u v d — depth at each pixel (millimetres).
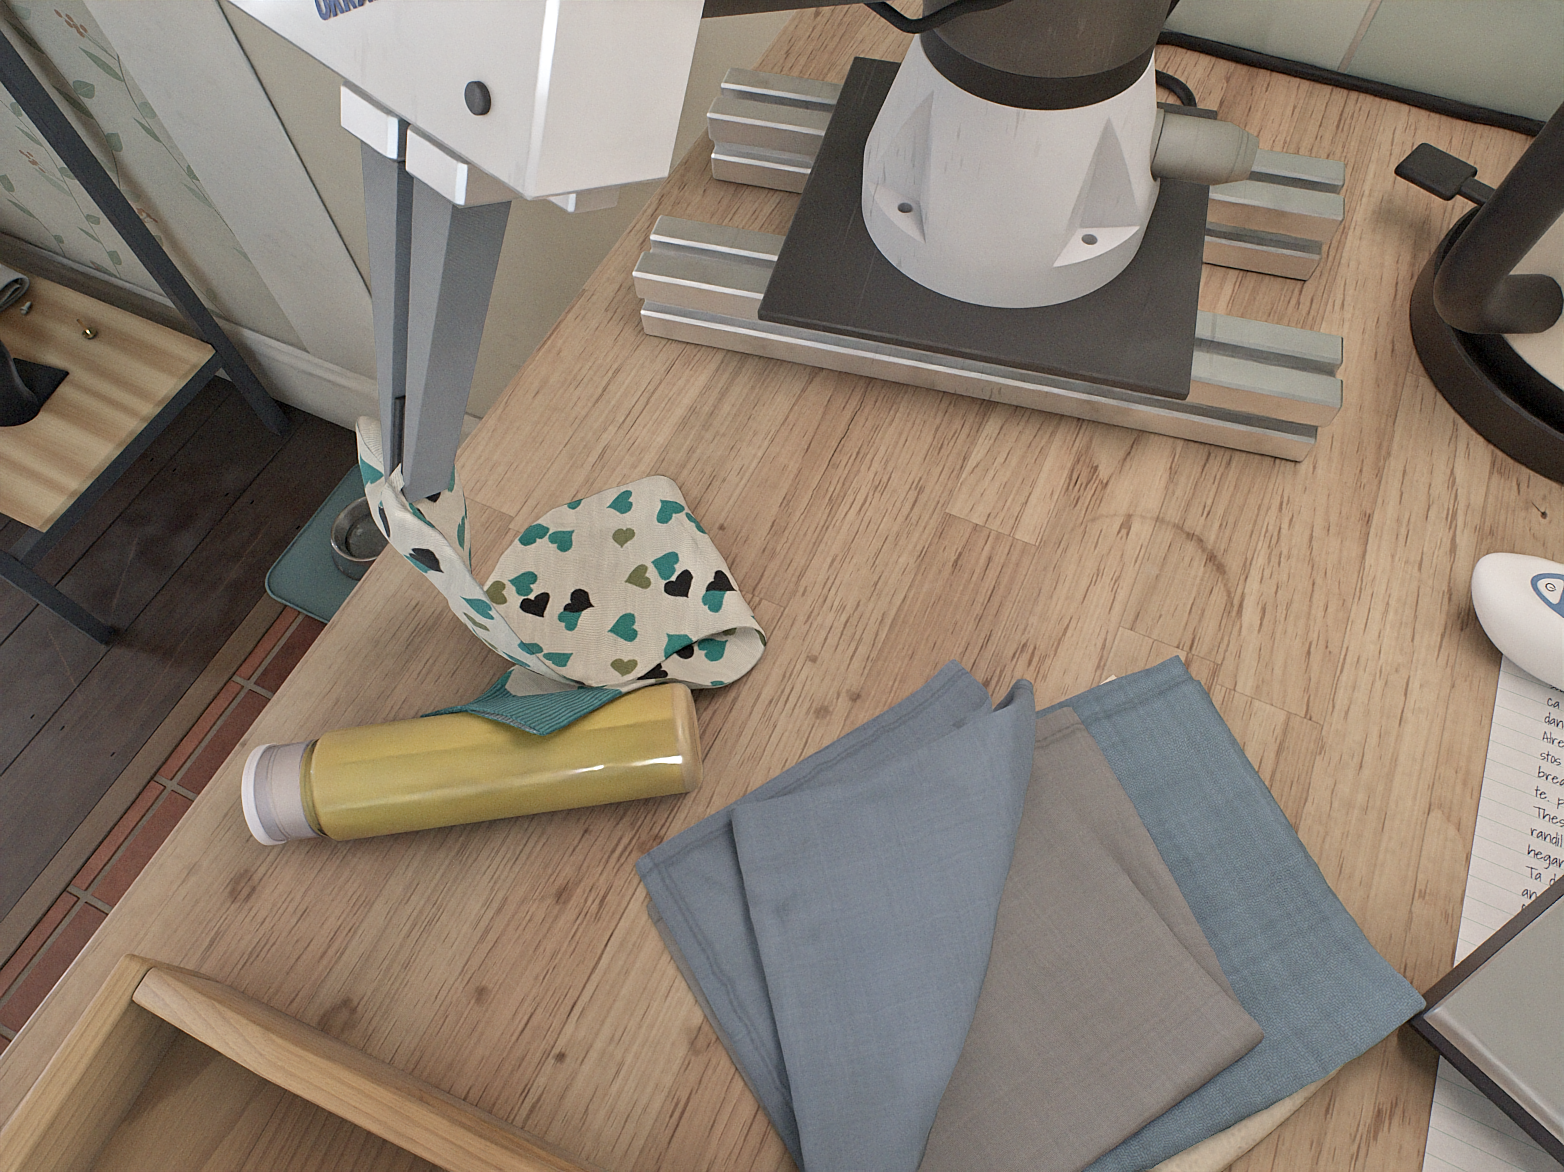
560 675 358
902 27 360
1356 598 413
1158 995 329
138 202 1327
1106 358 415
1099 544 427
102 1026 303
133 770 1347
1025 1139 310
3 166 1413
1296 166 475
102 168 1184
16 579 1278
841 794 364
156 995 305
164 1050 332
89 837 1305
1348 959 332
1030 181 385
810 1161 302
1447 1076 329
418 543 300
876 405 464
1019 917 344
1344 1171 318
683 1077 334
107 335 1428
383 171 237
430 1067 337
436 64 196
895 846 349
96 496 1338
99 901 1270
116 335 1427
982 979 328
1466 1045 302
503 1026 343
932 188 402
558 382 474
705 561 412
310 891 365
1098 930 341
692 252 463
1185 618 410
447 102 198
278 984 351
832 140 481
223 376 1661
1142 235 434
